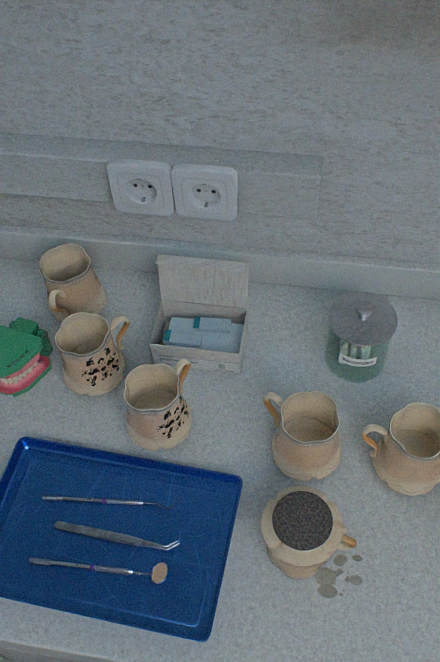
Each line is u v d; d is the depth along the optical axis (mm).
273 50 737
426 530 797
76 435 889
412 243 930
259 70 758
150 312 1000
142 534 807
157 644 738
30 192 913
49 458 870
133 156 850
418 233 914
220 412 899
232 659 726
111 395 921
